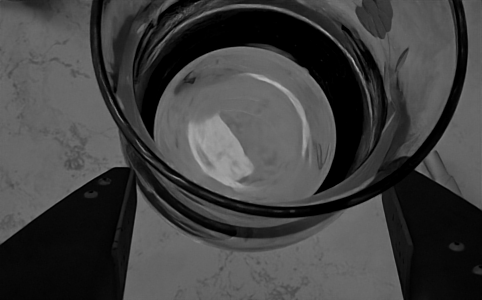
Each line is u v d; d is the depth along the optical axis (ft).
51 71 1.823
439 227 0.785
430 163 1.828
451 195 0.842
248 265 1.738
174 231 1.743
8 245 0.732
